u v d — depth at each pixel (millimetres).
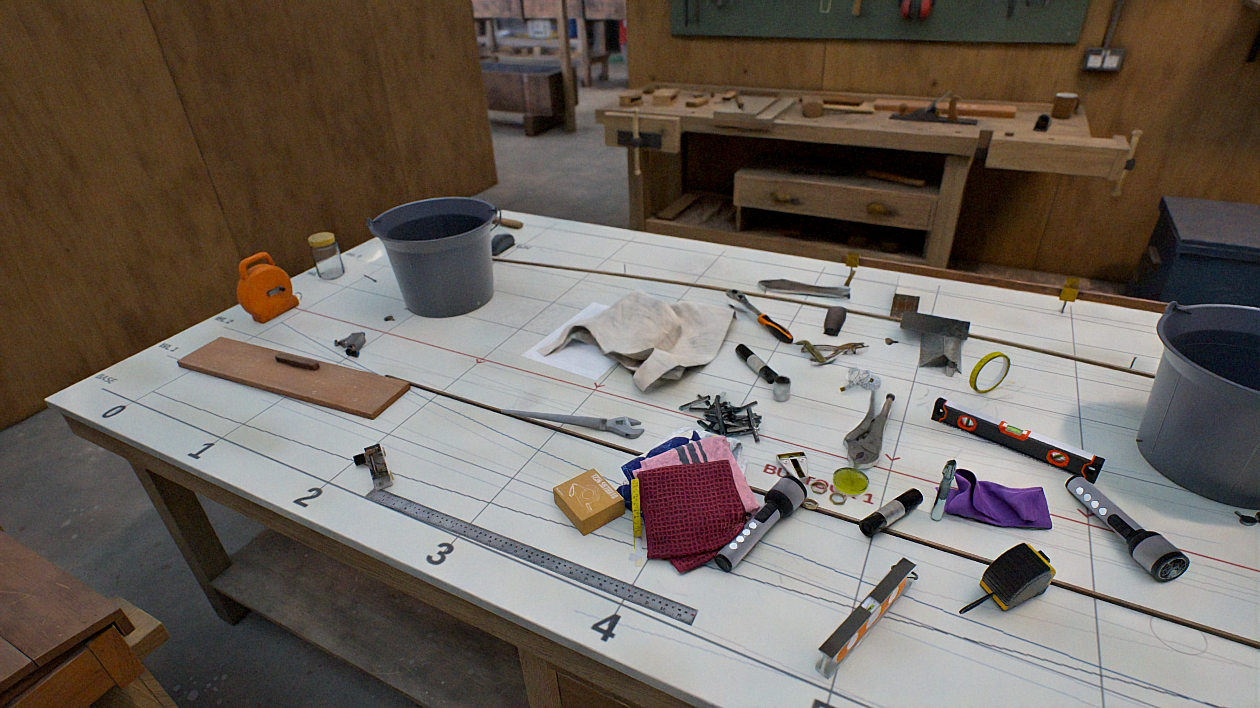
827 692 840
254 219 3487
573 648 926
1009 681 843
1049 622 911
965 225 3613
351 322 1715
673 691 860
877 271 1846
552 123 6615
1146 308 1520
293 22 3447
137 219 2994
